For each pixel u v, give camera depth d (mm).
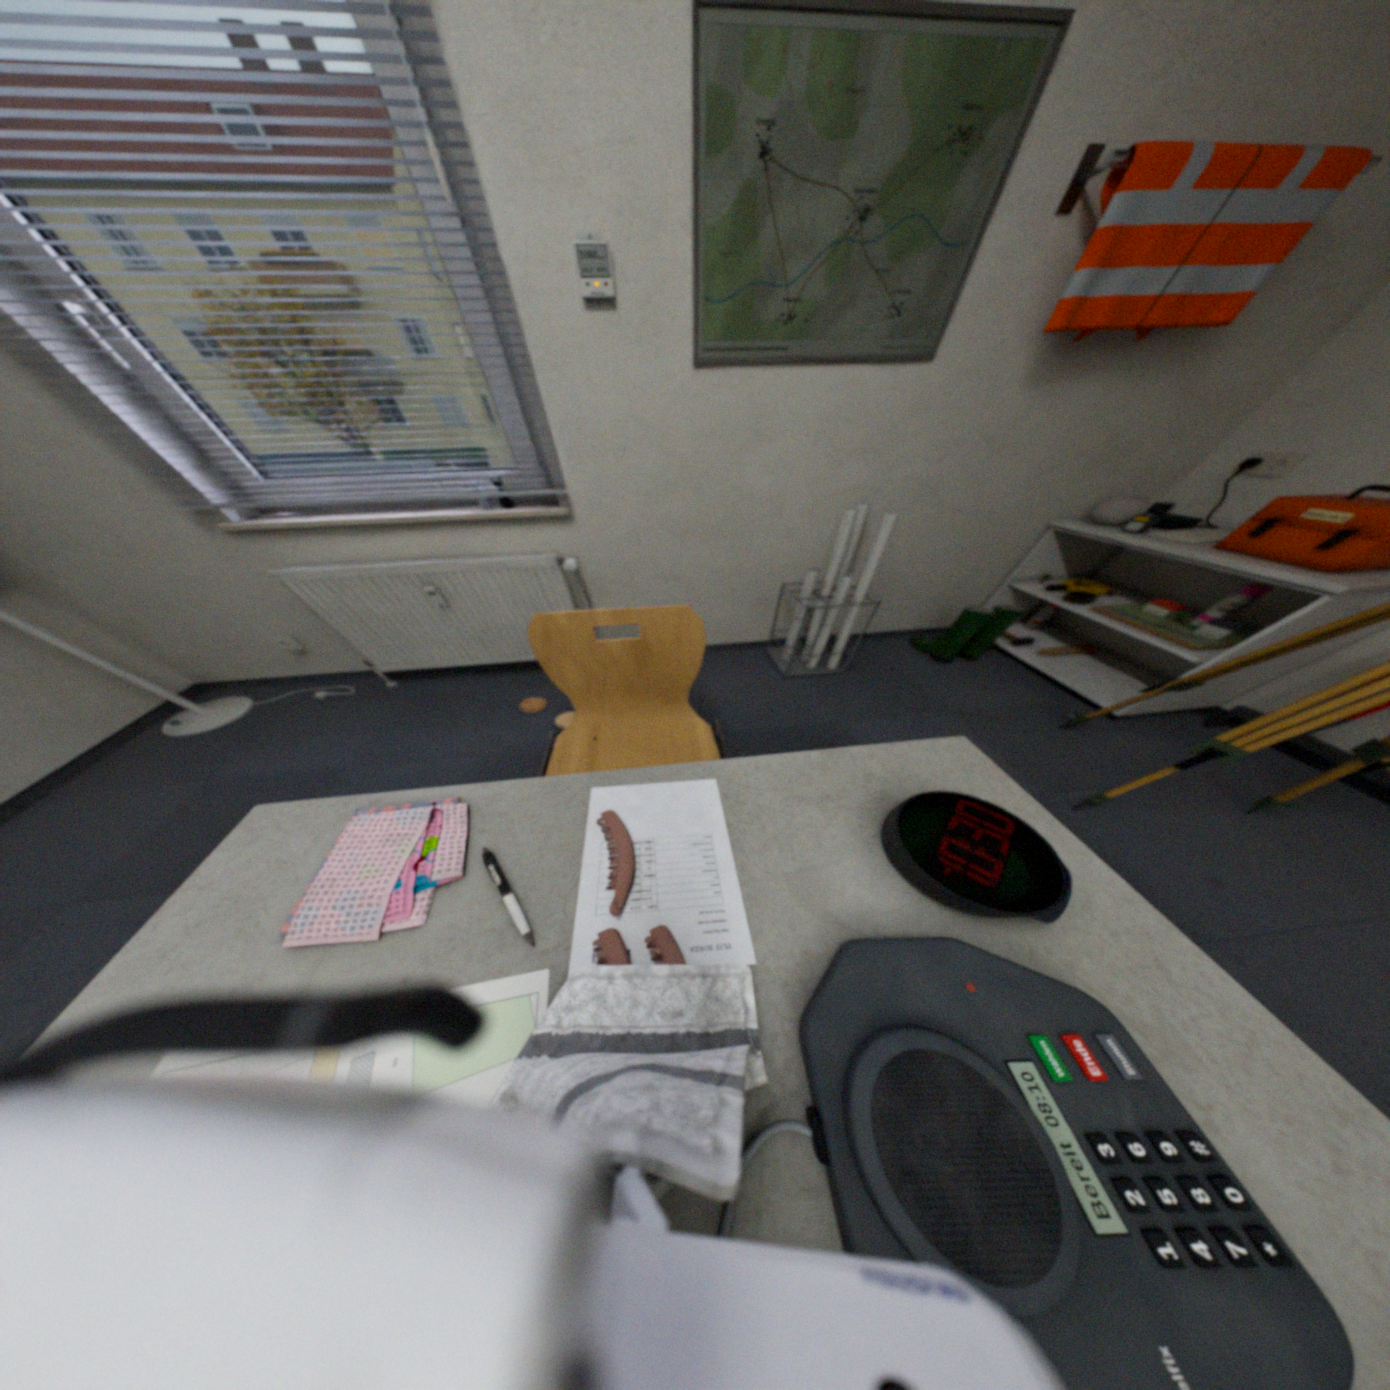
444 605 1377
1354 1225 206
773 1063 264
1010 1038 253
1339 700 728
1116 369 1111
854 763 488
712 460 1194
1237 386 1187
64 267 812
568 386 1001
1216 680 1250
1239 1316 174
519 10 603
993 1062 244
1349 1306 188
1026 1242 184
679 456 1174
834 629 1934
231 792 1273
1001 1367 61
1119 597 1585
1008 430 1219
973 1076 230
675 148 722
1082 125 752
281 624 1527
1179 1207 196
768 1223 211
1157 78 718
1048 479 1377
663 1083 143
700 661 847
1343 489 1123
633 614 753
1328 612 985
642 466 1186
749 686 1702
